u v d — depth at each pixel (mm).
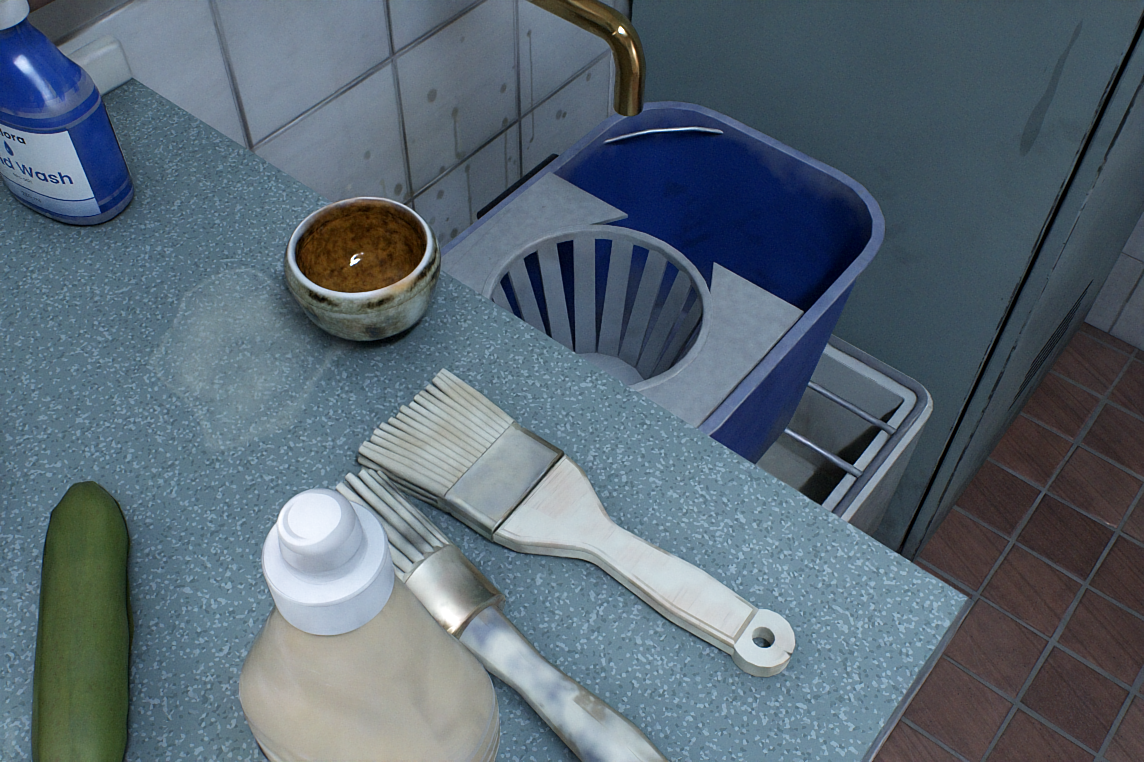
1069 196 977
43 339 592
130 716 466
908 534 1473
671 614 489
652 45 1177
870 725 468
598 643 489
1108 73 887
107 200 635
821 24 1029
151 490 535
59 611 454
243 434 556
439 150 1058
